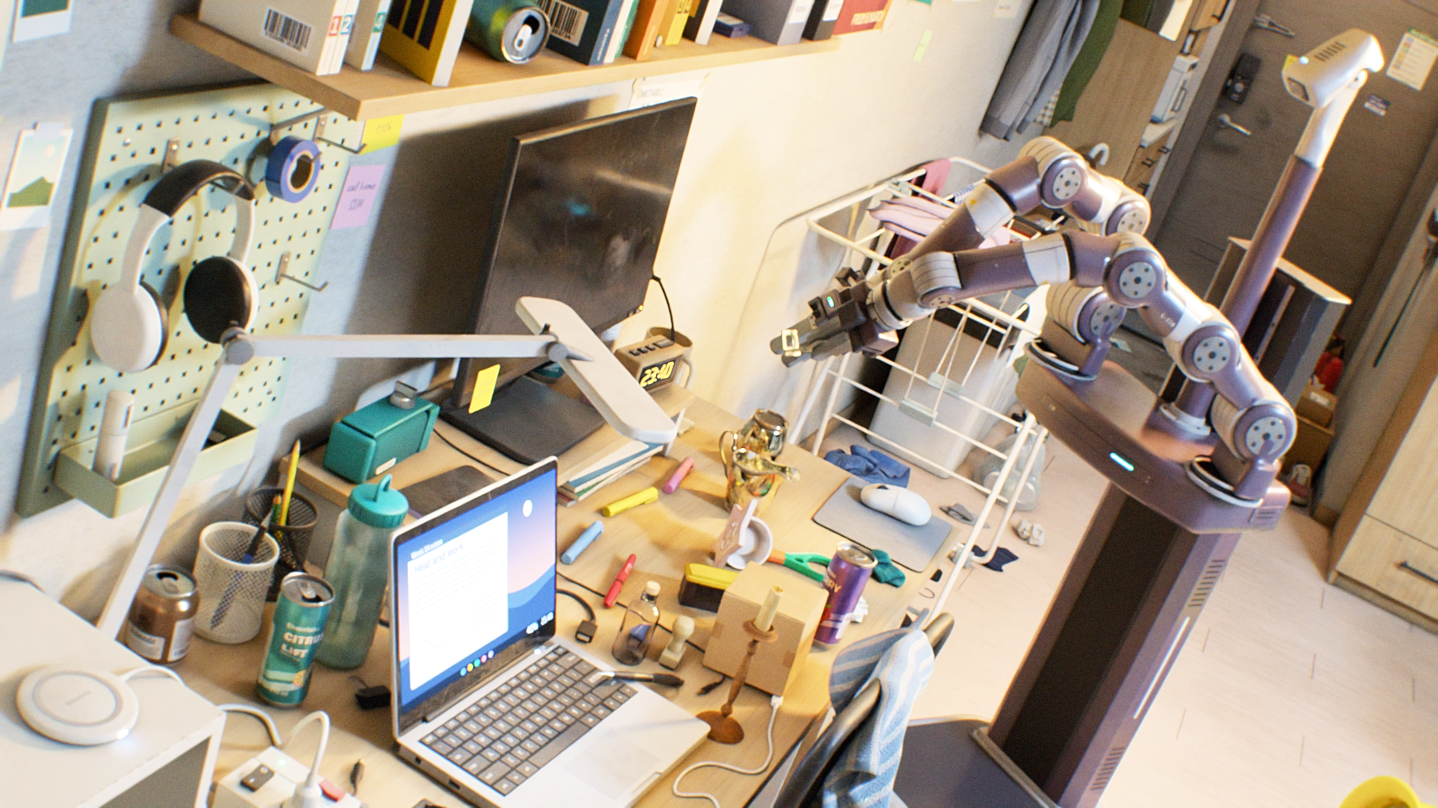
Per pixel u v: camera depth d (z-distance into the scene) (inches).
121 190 53.79
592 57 65.67
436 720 65.38
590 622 76.74
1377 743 163.90
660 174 86.84
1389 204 256.17
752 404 150.01
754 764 71.56
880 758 67.12
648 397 60.61
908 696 67.97
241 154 59.30
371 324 76.20
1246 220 265.50
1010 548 176.87
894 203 142.58
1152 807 137.51
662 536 87.90
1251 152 262.61
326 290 70.93
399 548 61.78
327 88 51.20
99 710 49.32
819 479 101.77
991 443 204.04
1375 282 255.34
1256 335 101.55
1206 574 105.40
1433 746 167.86
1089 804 112.90
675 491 93.34
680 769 69.35
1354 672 178.54
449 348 58.43
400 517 65.25
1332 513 220.24
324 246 69.08
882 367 201.31
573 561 82.20
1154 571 106.81
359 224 70.79
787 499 97.53
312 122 62.67
